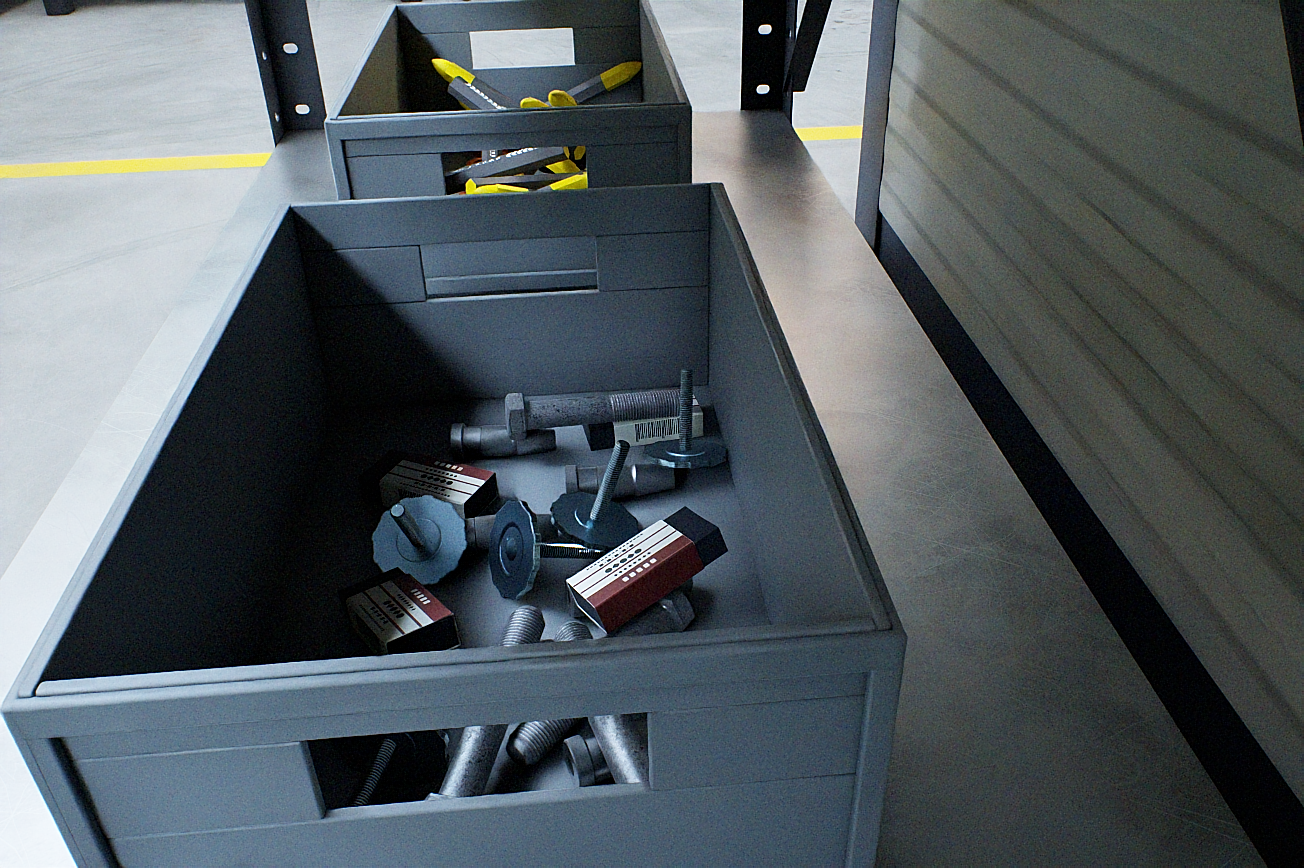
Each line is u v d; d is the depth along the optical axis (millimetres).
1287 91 424
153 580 303
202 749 250
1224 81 464
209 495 353
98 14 2053
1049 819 345
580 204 490
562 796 271
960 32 766
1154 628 558
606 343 529
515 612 371
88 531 480
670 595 387
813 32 890
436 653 243
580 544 427
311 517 461
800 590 338
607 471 430
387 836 271
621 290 515
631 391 544
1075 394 624
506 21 843
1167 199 514
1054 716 381
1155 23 514
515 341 524
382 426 521
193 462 340
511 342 524
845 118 1428
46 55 1791
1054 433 653
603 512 438
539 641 378
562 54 1738
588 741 338
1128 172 548
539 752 344
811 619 323
